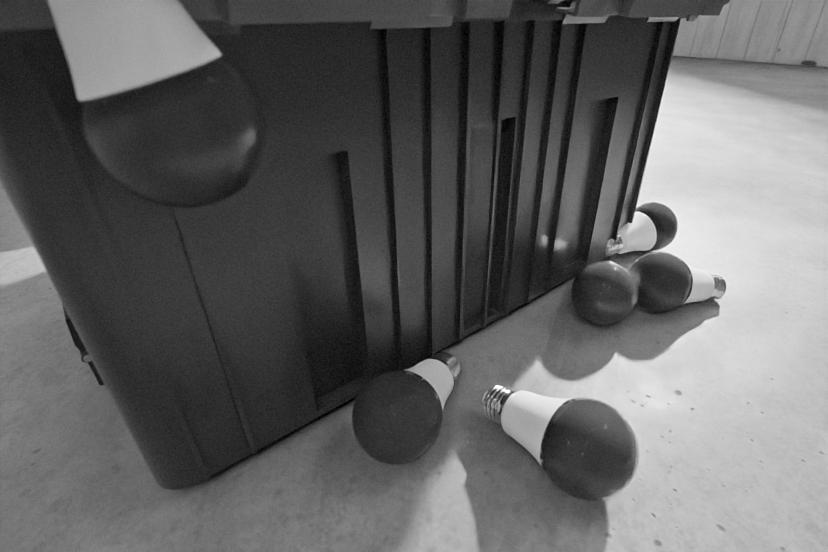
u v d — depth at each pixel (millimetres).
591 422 258
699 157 910
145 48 135
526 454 308
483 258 390
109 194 187
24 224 183
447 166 306
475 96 297
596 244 495
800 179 802
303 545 255
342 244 288
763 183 781
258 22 165
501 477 293
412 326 349
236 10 159
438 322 368
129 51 134
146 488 284
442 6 220
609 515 271
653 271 421
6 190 176
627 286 398
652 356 394
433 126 279
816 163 886
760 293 481
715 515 271
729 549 253
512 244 386
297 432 323
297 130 229
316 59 221
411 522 267
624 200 488
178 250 214
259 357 269
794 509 273
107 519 266
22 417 331
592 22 328
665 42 423
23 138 164
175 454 258
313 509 274
